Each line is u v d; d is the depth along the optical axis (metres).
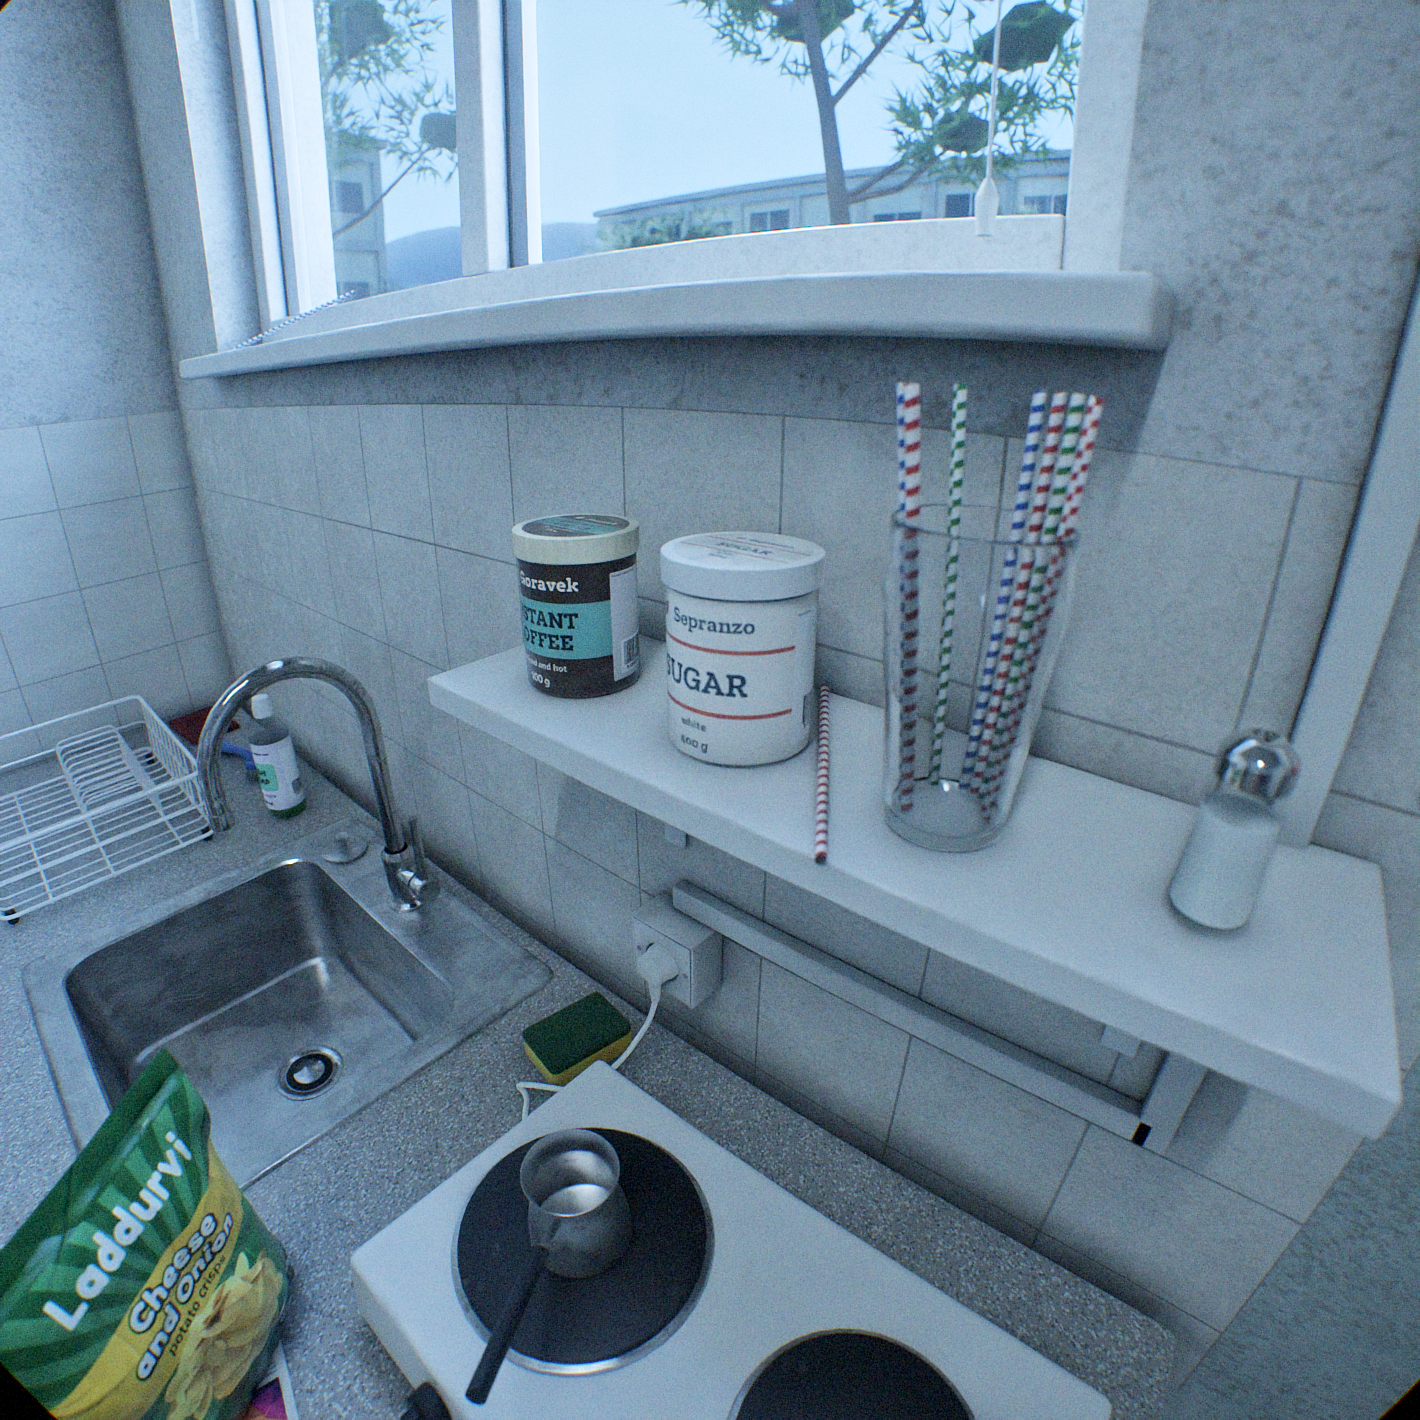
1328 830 0.347
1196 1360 0.490
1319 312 0.288
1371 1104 0.219
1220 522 0.343
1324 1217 0.398
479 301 0.754
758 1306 0.448
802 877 0.362
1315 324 0.290
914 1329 0.431
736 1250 0.486
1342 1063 0.228
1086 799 0.397
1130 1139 0.458
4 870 0.909
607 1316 0.433
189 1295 0.377
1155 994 0.266
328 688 1.142
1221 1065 0.251
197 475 1.315
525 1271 0.380
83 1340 0.310
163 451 1.291
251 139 0.983
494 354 0.650
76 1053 0.675
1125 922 0.305
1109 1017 0.277
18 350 1.064
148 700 1.383
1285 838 0.349
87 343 1.139
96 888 0.925
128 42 1.018
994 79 0.343
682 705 0.429
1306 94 0.265
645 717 0.488
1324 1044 0.236
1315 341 0.292
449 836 1.007
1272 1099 0.402
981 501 0.421
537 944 0.886
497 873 0.947
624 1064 0.727
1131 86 0.356
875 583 0.483
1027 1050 0.512
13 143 0.981
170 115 0.982
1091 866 0.342
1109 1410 0.381
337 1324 0.479
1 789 1.145
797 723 0.432
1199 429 0.336
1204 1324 0.476
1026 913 0.313
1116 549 0.381
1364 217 0.267
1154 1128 0.444
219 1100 0.823
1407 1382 0.386
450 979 0.823
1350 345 0.284
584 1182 0.518
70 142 1.035
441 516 0.781
